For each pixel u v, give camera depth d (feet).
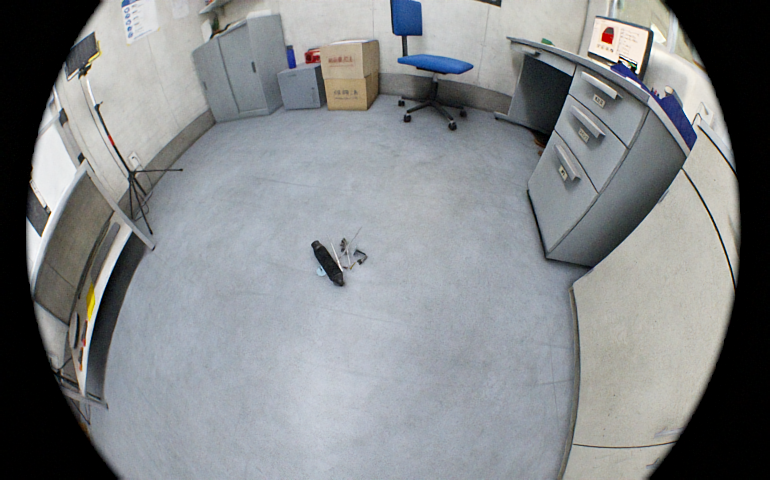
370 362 1.674
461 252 2.354
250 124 4.826
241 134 4.477
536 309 1.873
